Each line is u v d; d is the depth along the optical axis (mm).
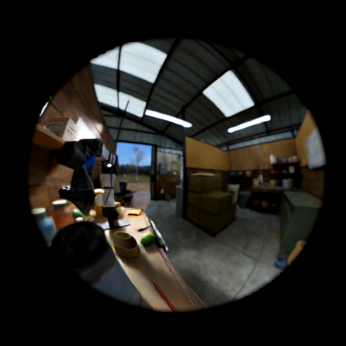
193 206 1744
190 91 1574
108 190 359
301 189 779
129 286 51
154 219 1884
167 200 3600
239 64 520
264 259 415
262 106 1158
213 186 1828
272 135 1657
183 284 104
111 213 334
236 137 2752
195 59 696
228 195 1367
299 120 730
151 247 259
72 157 103
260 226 1107
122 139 2961
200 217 1520
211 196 1379
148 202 3265
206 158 2403
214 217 1230
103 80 1134
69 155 100
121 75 1098
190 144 2103
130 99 2055
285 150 1350
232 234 1128
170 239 1168
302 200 458
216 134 3038
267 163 1899
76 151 112
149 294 68
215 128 2733
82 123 391
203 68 870
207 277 436
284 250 362
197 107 2071
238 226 1333
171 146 4141
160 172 3637
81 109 312
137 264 163
